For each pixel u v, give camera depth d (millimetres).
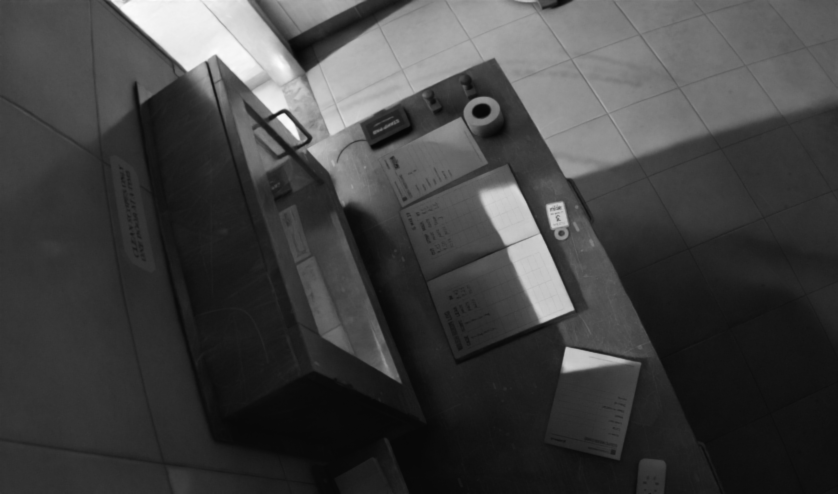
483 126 1399
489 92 1454
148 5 1907
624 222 2250
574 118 2321
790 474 2063
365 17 2570
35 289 591
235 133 928
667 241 2212
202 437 827
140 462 680
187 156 945
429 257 1432
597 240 1371
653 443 1313
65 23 772
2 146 580
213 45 2266
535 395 1372
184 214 933
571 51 2348
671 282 2199
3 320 530
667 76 2258
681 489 1294
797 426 2070
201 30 2158
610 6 2331
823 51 2126
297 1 2326
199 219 925
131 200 847
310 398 947
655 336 2197
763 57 2180
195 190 933
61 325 620
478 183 1424
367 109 2511
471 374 1404
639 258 2229
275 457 1008
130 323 754
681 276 2193
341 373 959
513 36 2407
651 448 1313
